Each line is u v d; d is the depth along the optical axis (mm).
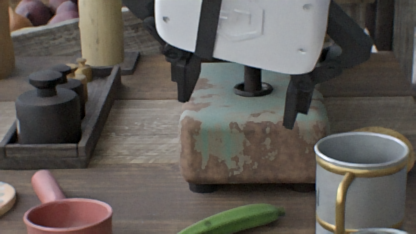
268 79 917
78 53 1280
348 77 1174
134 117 1055
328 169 706
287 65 571
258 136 818
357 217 705
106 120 1048
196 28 571
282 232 778
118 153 954
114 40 1216
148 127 1023
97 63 1220
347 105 1074
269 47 564
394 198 707
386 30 1304
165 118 1049
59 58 1290
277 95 870
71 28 1322
